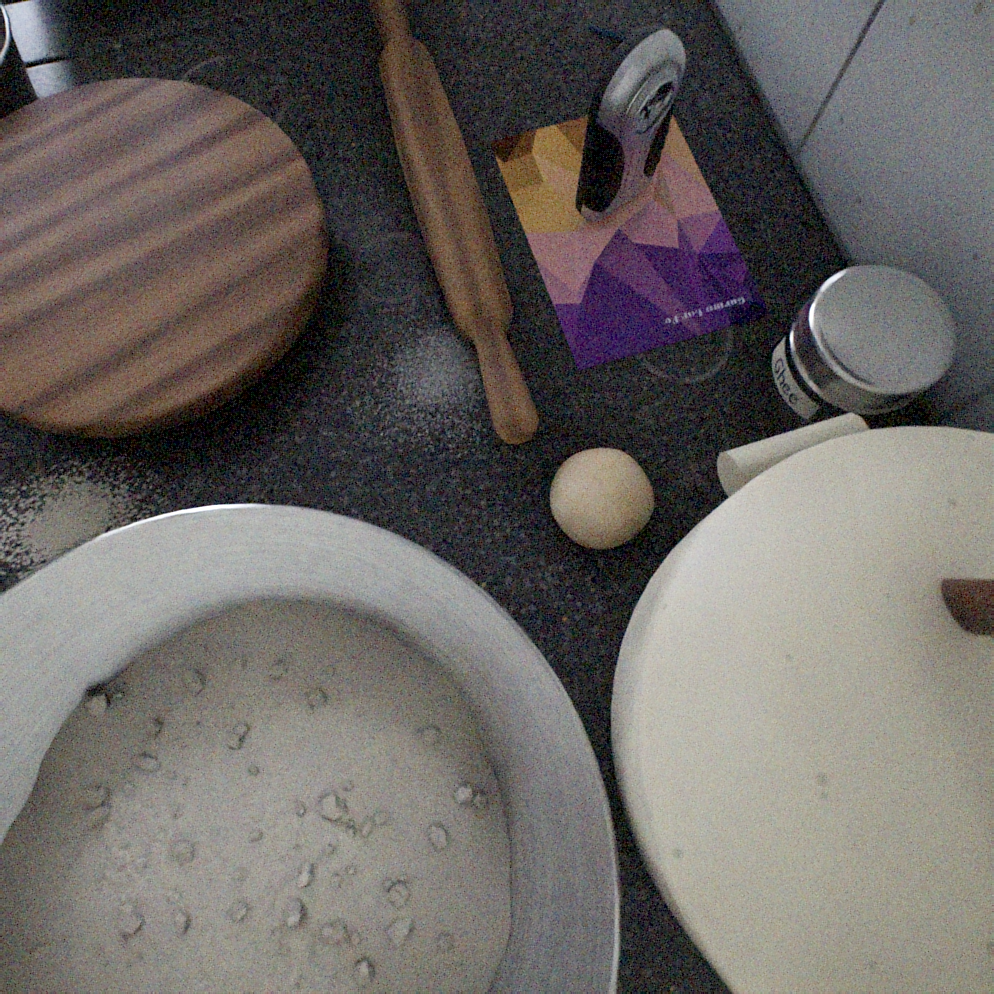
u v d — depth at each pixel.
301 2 0.476
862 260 0.409
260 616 0.340
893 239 0.380
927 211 0.353
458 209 0.379
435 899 0.303
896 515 0.242
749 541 0.250
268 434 0.384
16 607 0.298
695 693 0.234
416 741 0.321
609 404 0.390
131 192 0.379
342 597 0.336
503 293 0.373
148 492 0.374
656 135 0.380
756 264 0.418
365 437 0.384
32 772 0.323
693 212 0.427
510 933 0.303
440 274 0.382
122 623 0.327
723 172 0.437
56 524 0.368
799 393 0.347
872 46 0.356
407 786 0.314
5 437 0.382
